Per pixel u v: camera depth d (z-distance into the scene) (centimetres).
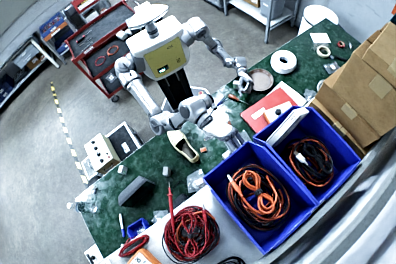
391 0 113.5
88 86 263.1
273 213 50.6
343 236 23.5
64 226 196.8
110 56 205.8
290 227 46.3
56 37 279.8
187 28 106.7
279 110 111.9
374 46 32.8
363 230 22.8
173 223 55.0
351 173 46.0
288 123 52.2
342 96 48.7
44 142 243.0
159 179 118.0
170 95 174.1
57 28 238.6
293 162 57.2
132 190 103.9
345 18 175.5
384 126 40.7
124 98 243.8
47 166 228.4
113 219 113.2
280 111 111.6
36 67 280.6
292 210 57.1
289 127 52.7
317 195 53.7
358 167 47.0
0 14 12.1
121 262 58.9
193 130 125.8
